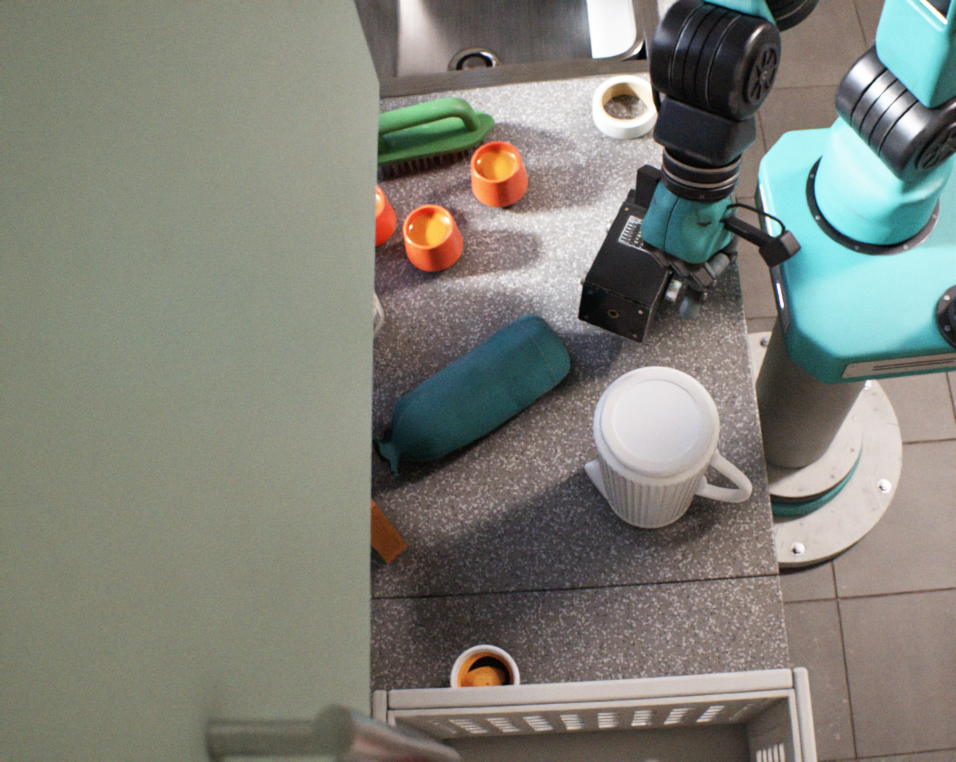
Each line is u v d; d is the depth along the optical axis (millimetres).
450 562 1055
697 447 874
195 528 252
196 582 250
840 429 1854
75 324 196
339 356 422
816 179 1161
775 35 668
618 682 750
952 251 1129
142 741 210
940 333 1092
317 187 402
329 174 424
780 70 2346
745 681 738
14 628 165
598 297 1048
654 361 1114
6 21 172
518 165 1158
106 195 213
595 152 1226
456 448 1064
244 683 278
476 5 1715
